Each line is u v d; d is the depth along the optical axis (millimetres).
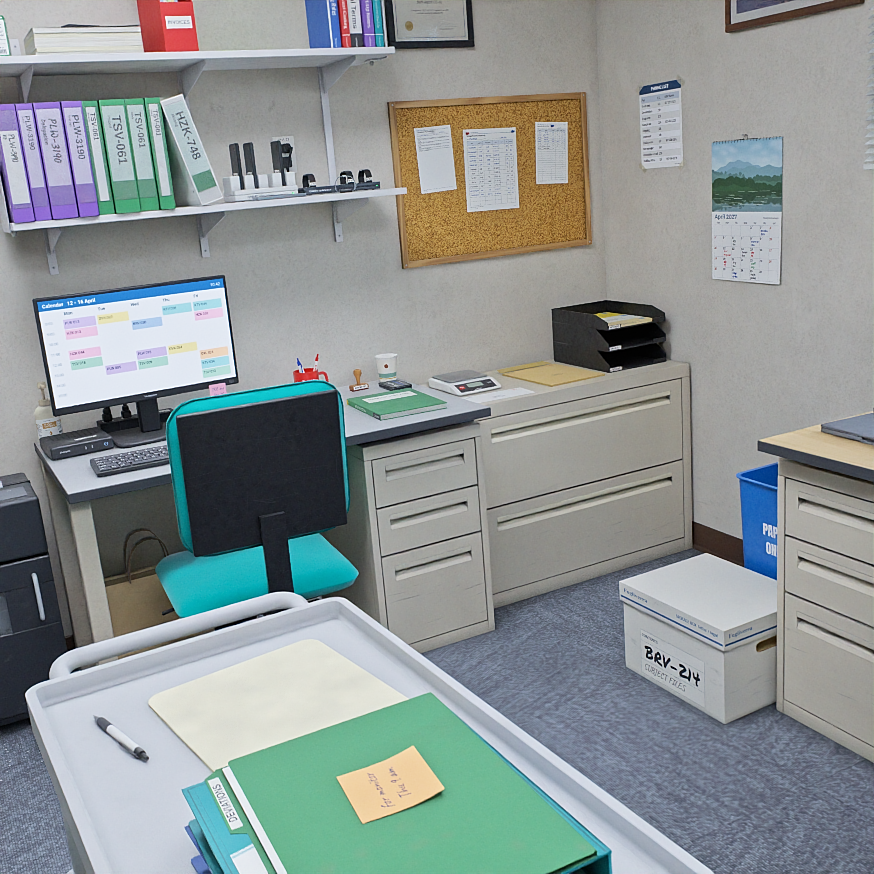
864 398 2946
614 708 2700
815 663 2475
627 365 3598
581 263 3848
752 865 2069
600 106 3748
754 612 2593
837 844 2109
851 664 2373
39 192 2645
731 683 2567
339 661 1312
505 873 774
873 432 2325
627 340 3663
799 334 3116
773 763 2402
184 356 2938
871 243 2825
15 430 3012
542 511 3413
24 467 3044
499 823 833
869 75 2731
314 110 3253
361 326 3472
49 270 2971
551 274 3794
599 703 2731
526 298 3762
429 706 1022
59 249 2975
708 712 2630
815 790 2290
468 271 3627
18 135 2592
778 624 2561
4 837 2370
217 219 2980
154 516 3151
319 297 3381
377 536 2950
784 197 3066
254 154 3190
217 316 2968
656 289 3665
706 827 2196
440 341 3627
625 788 2355
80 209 2691
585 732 2599
